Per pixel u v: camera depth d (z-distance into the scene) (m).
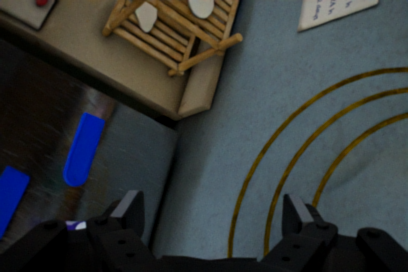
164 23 0.734
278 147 0.489
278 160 0.479
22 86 0.501
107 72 0.639
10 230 0.463
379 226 0.334
